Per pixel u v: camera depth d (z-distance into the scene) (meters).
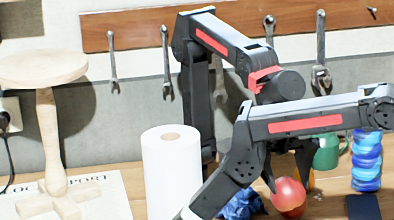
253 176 1.384
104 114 2.070
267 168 1.535
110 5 1.965
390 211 1.826
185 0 1.987
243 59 1.576
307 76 2.112
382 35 2.099
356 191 1.918
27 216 1.870
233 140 1.364
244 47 1.602
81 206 1.912
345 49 2.098
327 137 1.998
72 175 2.069
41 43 1.976
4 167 2.086
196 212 1.451
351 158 1.908
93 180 1.962
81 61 1.780
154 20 1.977
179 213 1.489
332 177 1.989
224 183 1.418
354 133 1.872
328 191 1.925
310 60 2.096
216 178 1.419
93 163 2.118
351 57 2.110
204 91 1.836
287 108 1.358
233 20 2.007
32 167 2.097
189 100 1.834
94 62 2.014
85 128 2.077
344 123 1.333
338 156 2.034
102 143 2.100
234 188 1.418
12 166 2.088
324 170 2.019
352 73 2.127
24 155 2.081
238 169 1.390
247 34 2.026
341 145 2.149
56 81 1.704
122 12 1.958
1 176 2.085
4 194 1.987
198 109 1.844
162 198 1.693
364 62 2.120
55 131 1.839
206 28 1.691
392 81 2.153
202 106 1.847
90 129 2.080
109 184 2.007
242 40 1.636
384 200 1.872
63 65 1.762
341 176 1.991
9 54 1.975
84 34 1.965
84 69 1.760
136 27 1.977
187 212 1.455
